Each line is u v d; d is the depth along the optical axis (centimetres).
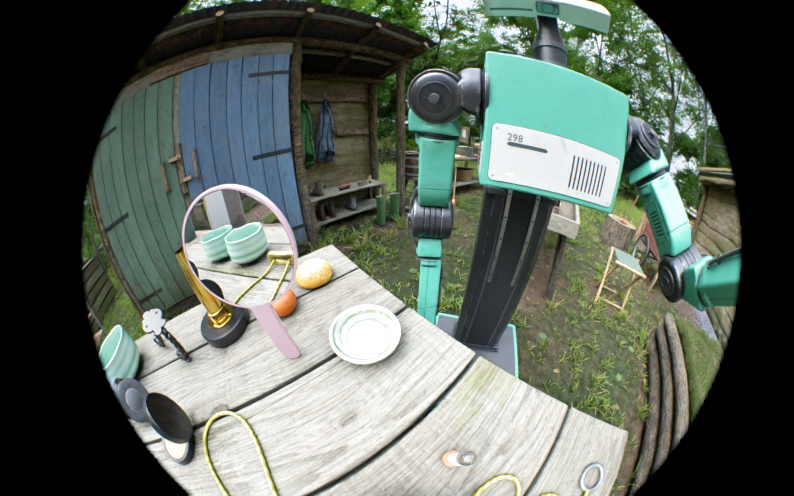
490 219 47.2
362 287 34.3
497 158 24.6
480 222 50.8
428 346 24.3
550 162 22.0
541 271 156.5
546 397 15.7
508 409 15.6
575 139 19.0
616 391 50.0
